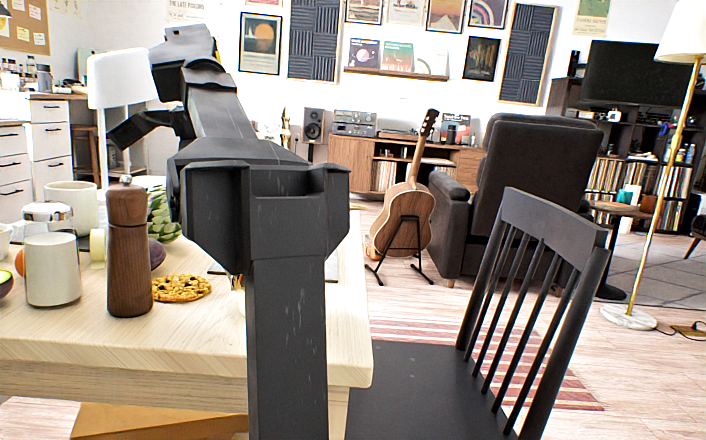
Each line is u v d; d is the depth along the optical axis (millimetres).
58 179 3435
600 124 4941
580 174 2442
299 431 245
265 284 234
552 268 828
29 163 2987
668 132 4568
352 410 876
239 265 239
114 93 1005
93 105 1027
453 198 2636
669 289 3096
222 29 4686
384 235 2758
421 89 4843
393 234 2728
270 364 236
